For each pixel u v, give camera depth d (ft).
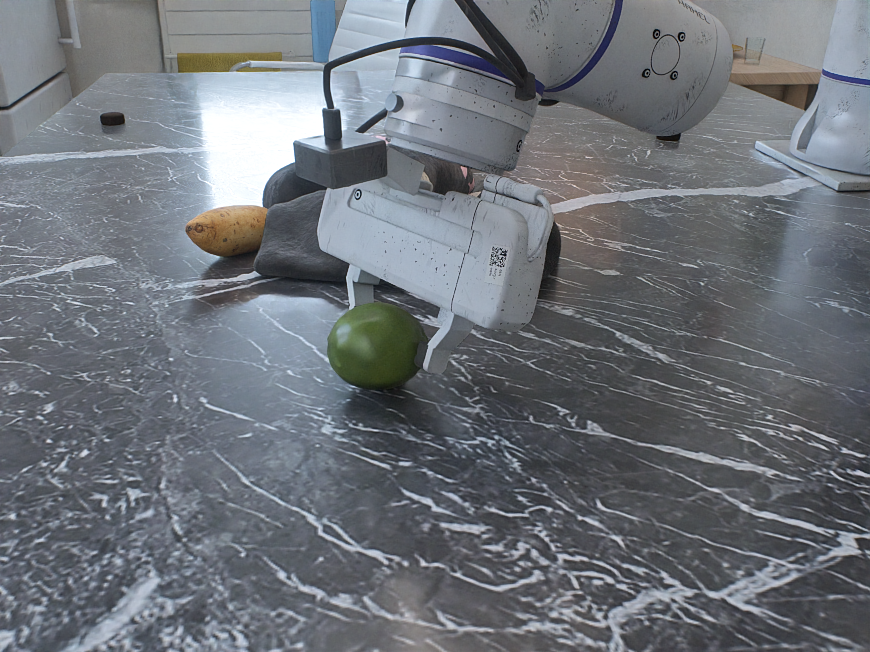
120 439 1.708
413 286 1.789
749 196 3.270
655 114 1.994
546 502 1.541
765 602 1.321
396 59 7.328
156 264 2.561
